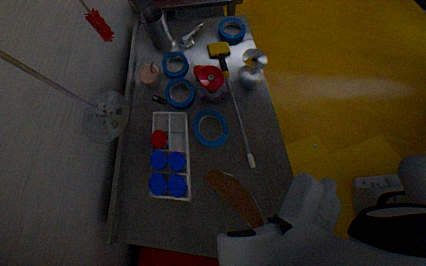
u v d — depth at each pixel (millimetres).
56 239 509
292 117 1437
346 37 1683
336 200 252
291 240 195
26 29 497
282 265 186
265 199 613
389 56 1528
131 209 670
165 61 929
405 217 155
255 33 1894
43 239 474
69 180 576
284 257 188
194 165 702
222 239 229
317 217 248
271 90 1572
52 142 533
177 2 1156
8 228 401
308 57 1657
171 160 660
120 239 633
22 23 488
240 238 223
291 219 231
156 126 796
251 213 594
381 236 152
